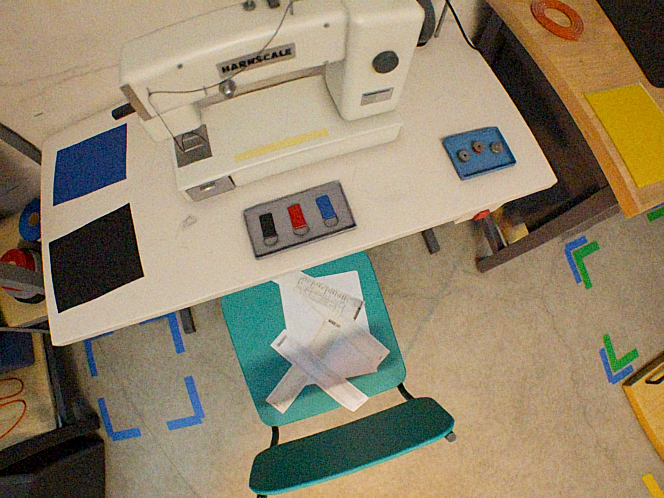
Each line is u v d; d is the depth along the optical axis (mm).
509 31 770
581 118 620
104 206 667
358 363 891
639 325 1366
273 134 631
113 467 1159
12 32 487
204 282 631
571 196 834
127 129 719
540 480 1179
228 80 446
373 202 680
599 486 1167
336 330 912
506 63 892
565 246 1465
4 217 904
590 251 1463
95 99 705
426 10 443
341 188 672
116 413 1226
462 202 685
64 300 609
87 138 714
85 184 680
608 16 695
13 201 880
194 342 1325
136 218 661
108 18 532
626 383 1276
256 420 1251
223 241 652
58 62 566
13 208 909
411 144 717
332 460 562
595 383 1293
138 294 620
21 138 691
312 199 675
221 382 1287
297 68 474
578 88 618
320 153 668
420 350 1338
